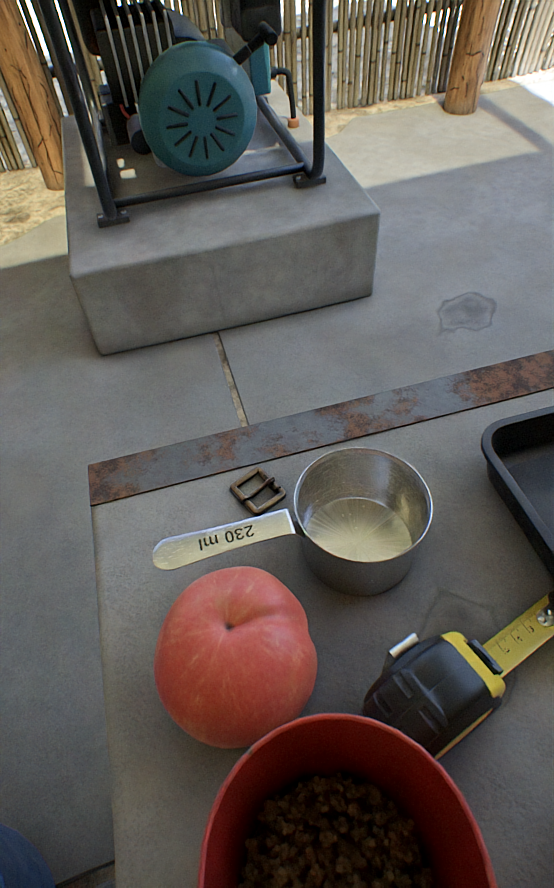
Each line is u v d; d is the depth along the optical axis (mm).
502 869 257
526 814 269
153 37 1089
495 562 352
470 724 239
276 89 1704
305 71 1999
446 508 379
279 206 1252
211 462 416
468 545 361
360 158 1855
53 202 1801
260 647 253
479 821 268
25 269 1563
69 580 943
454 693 240
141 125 1156
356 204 1235
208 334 1333
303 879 251
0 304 1464
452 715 237
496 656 308
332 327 1319
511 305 1323
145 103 1122
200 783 286
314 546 318
